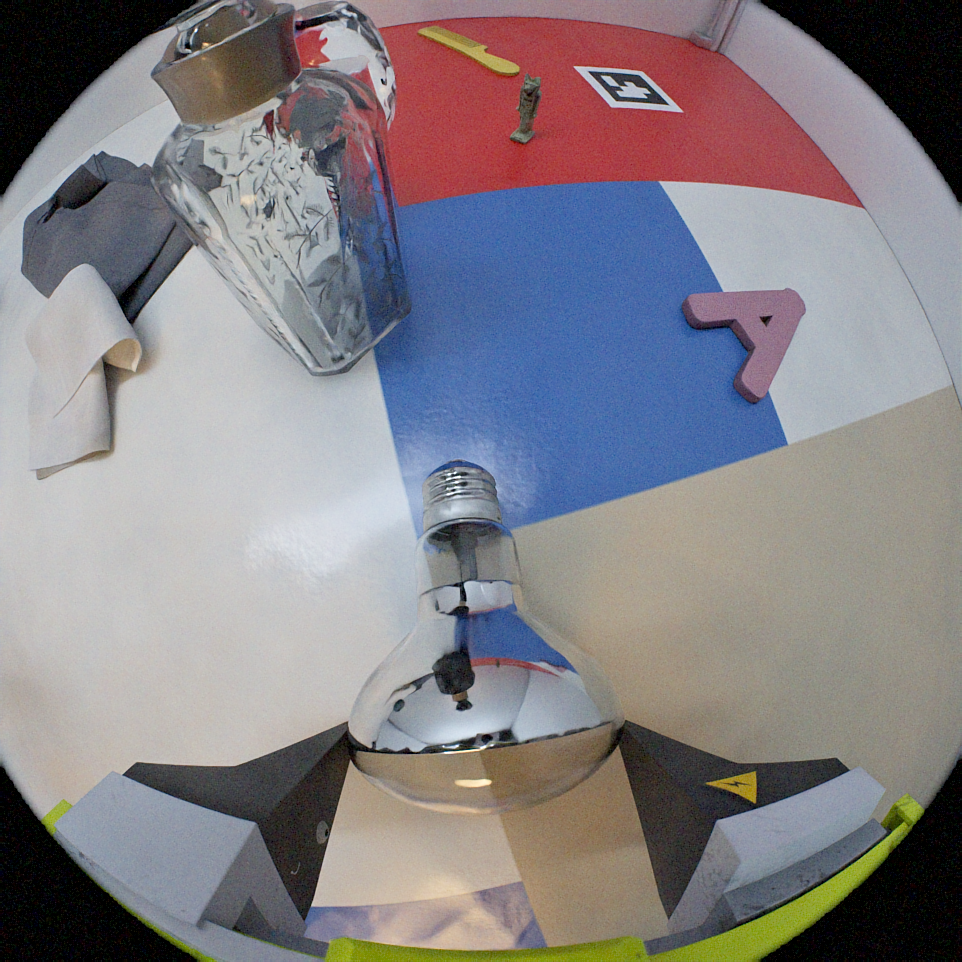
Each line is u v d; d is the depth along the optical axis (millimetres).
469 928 127
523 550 160
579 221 190
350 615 153
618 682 152
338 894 128
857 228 213
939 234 151
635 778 93
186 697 142
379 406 168
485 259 183
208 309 173
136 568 150
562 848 138
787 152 224
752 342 175
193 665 145
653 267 187
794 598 161
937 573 166
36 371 152
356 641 151
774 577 162
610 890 133
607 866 136
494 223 187
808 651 156
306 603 153
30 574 144
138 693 140
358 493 161
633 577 160
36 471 153
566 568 159
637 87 223
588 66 226
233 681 145
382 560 157
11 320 170
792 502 169
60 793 119
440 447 166
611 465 168
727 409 175
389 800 139
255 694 145
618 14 237
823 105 194
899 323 198
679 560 162
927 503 174
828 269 199
